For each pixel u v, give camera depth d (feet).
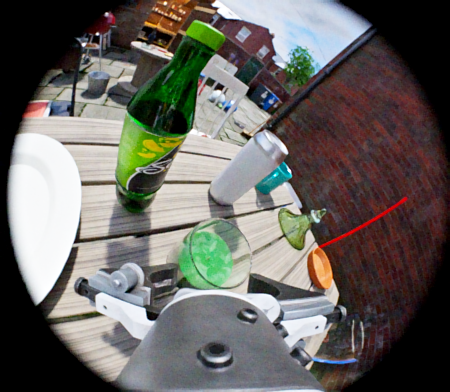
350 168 4.517
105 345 0.254
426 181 2.315
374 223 3.823
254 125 12.524
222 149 1.484
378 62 2.760
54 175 0.375
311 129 5.589
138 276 0.231
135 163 0.377
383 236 3.524
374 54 2.740
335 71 4.325
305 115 5.726
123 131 0.325
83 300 0.304
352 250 4.352
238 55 16.561
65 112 1.201
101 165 0.621
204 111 7.691
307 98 5.549
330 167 5.105
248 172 0.793
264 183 1.297
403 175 3.008
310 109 5.518
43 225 0.299
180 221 0.779
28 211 0.259
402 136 2.873
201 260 0.549
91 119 0.677
